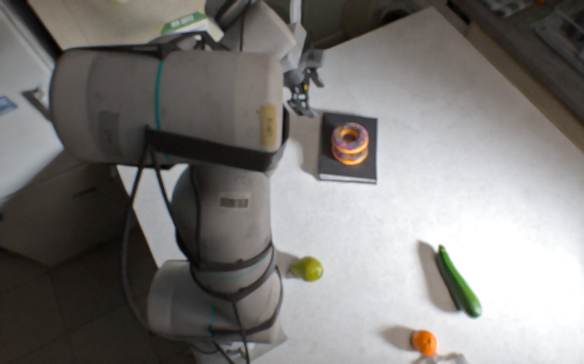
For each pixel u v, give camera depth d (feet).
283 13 6.113
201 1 3.720
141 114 0.951
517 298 3.312
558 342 3.159
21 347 5.719
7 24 2.917
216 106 0.949
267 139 0.985
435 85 4.340
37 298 6.033
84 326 5.860
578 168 3.889
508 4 4.746
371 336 3.161
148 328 1.321
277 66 1.007
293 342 3.133
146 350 5.724
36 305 5.986
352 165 3.767
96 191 5.095
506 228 3.594
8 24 2.921
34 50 3.223
